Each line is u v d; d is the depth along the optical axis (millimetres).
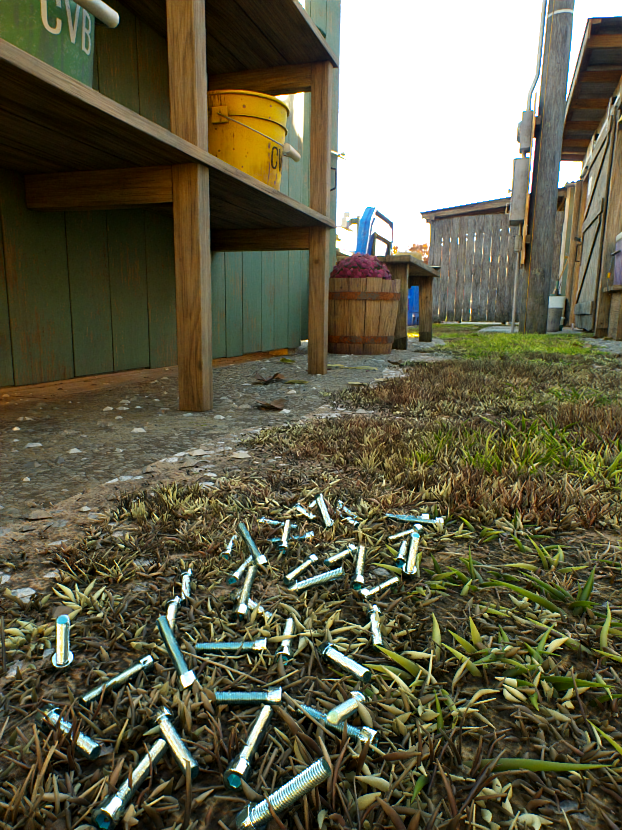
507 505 525
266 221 1591
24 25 747
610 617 328
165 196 1009
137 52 1393
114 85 1322
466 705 269
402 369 1919
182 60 962
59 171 1066
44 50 767
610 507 551
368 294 2527
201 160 973
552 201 5150
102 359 1335
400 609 355
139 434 853
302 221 1583
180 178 995
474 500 538
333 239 3419
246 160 1400
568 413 962
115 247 1355
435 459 703
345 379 1605
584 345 3131
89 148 911
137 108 1403
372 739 239
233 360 2183
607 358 2405
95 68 1262
